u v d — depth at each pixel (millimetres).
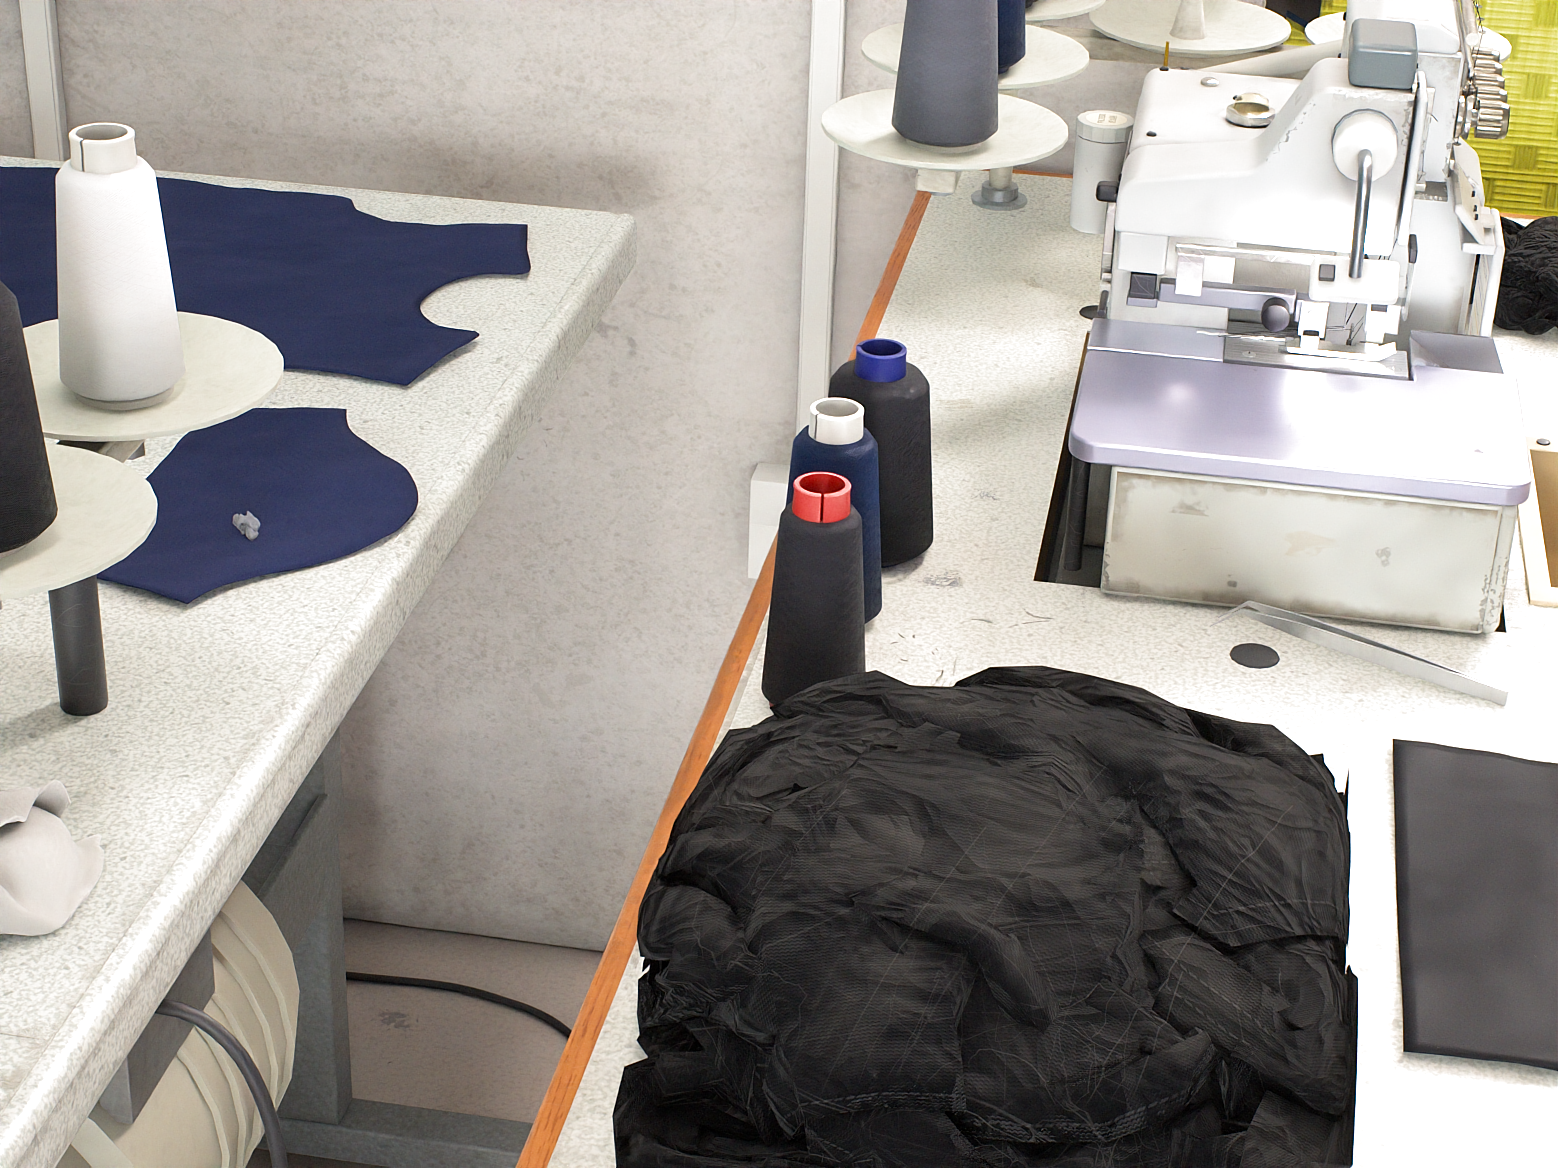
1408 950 1123
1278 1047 972
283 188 1900
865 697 1126
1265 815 1056
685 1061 991
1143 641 1357
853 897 993
